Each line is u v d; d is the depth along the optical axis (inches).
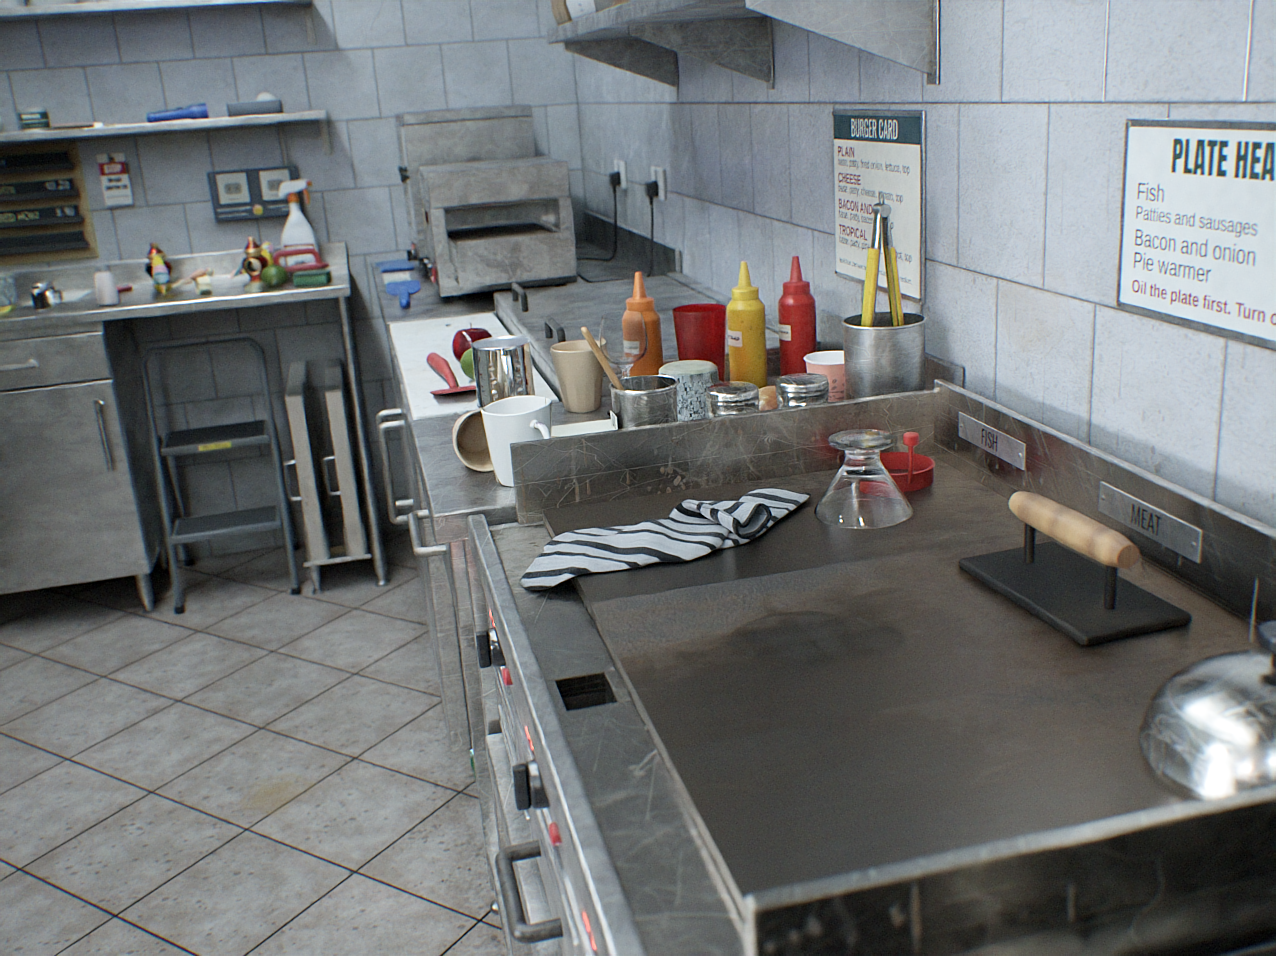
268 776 105.31
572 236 118.24
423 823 96.89
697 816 33.39
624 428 61.00
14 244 141.25
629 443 57.99
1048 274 54.19
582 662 43.80
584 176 155.03
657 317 74.64
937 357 65.07
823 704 38.44
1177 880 26.45
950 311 63.65
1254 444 42.87
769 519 52.44
